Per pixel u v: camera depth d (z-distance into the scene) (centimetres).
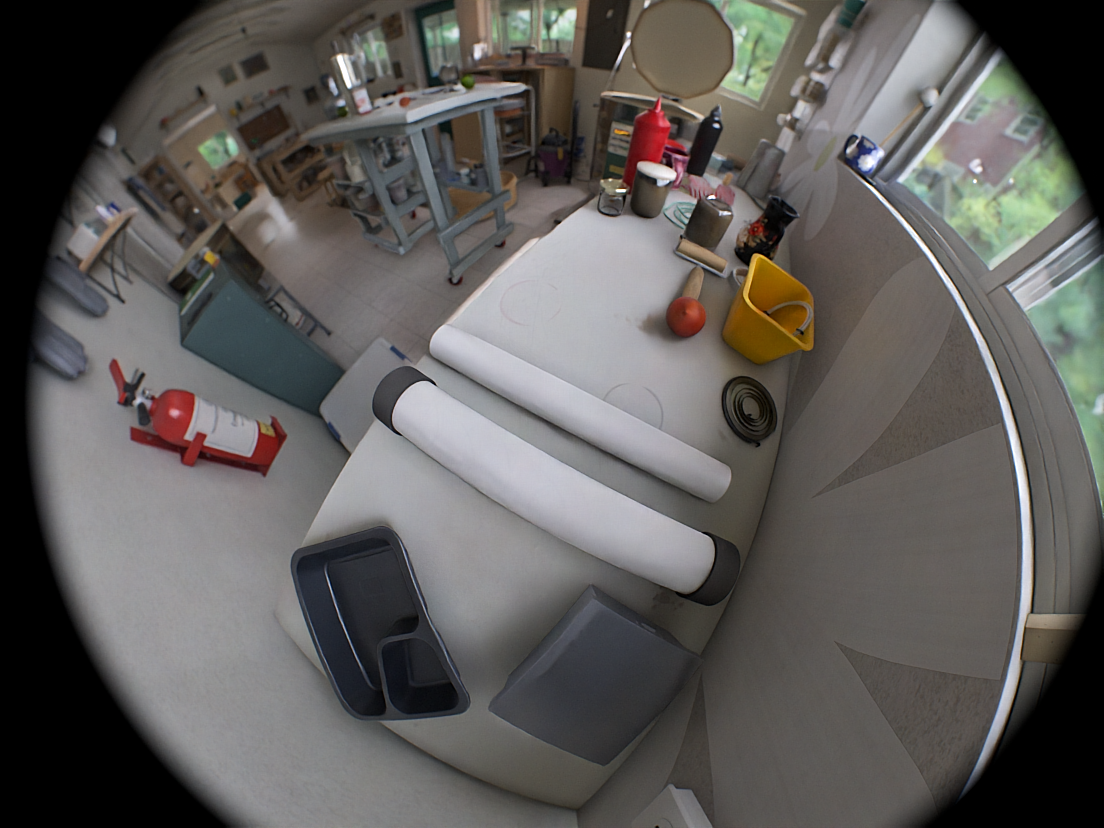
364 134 61.4
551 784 12.8
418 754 12.4
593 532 20.4
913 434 12.2
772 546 23.4
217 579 12.3
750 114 119.2
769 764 6.0
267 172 171.8
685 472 25.2
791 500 24.5
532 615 22.5
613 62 124.4
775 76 85.0
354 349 129.5
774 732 8.0
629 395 32.6
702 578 19.3
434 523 25.0
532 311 36.0
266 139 148.1
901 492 11.6
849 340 24.5
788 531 22.4
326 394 105.4
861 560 12.3
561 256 40.9
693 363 35.3
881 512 12.7
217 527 17.8
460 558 24.0
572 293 37.9
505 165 227.1
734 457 30.7
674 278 41.6
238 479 29.5
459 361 28.0
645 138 38.3
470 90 62.6
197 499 16.8
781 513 25.0
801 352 35.6
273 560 24.1
